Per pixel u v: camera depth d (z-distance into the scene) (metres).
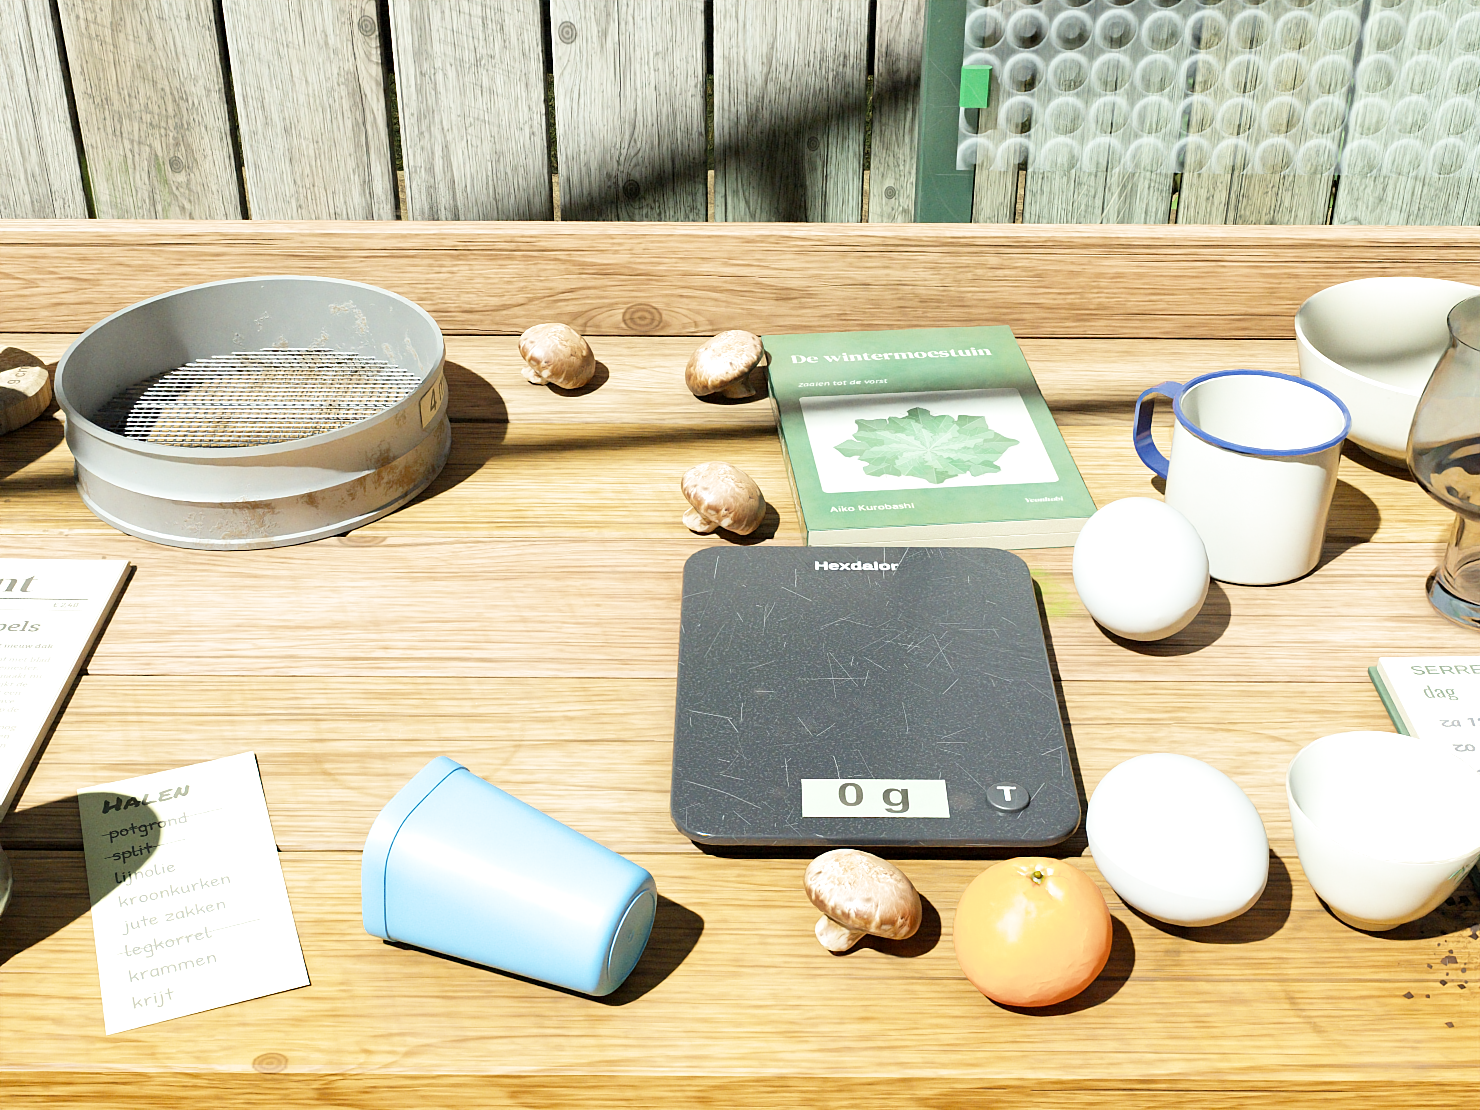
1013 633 0.927
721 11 1.811
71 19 1.819
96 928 0.786
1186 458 0.980
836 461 1.061
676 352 1.208
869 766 0.844
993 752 0.852
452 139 1.878
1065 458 1.064
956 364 1.156
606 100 1.858
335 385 1.139
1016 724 0.869
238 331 1.168
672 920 0.791
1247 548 0.979
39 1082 0.730
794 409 1.109
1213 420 1.028
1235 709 0.908
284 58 1.837
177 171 1.897
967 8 1.185
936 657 0.911
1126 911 0.796
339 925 0.788
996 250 1.192
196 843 0.829
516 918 0.733
